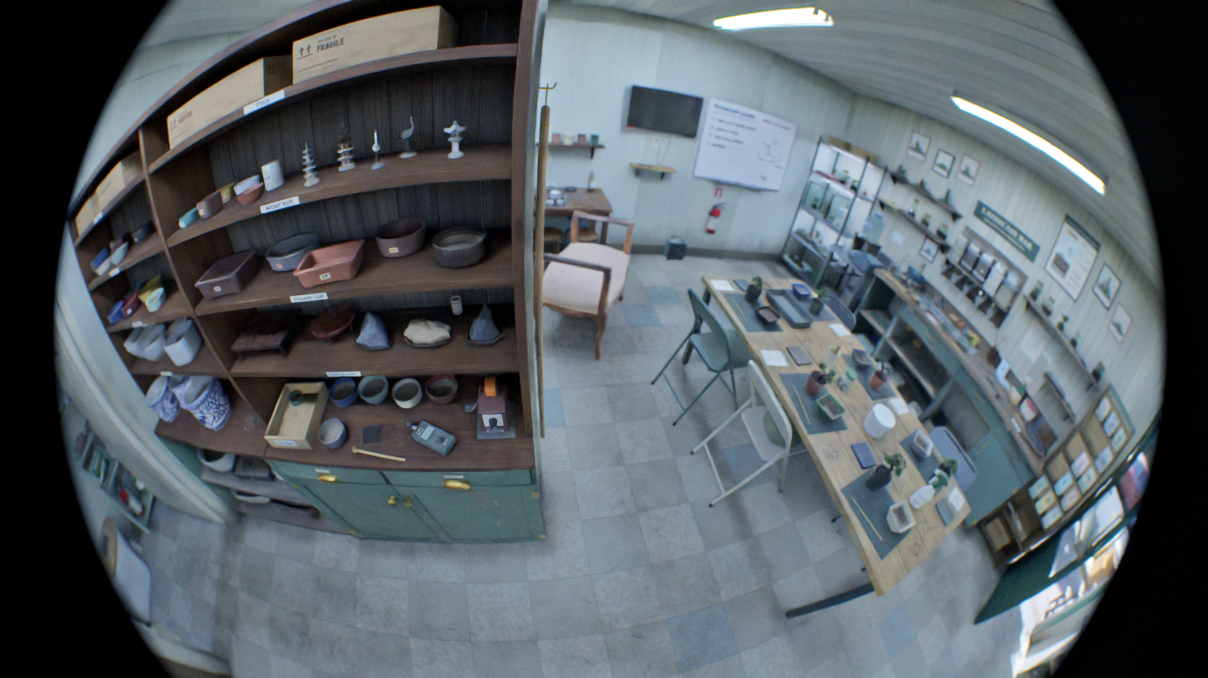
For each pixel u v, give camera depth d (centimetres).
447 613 114.3
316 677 60.9
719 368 198.0
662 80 265.6
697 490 184.1
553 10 203.8
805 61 237.0
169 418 57.9
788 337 178.9
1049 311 104.7
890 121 244.5
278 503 114.8
